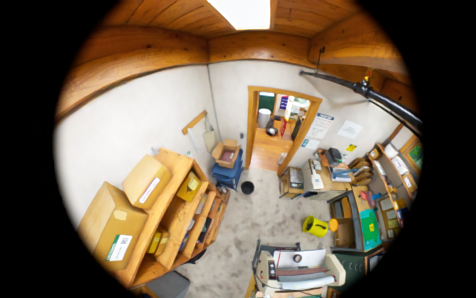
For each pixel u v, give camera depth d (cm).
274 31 49.8
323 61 43.6
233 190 208.5
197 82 92.4
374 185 67.0
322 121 104.2
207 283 52.5
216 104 139.7
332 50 25.5
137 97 37.7
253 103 123.1
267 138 342.6
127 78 25.6
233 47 71.7
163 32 27.5
